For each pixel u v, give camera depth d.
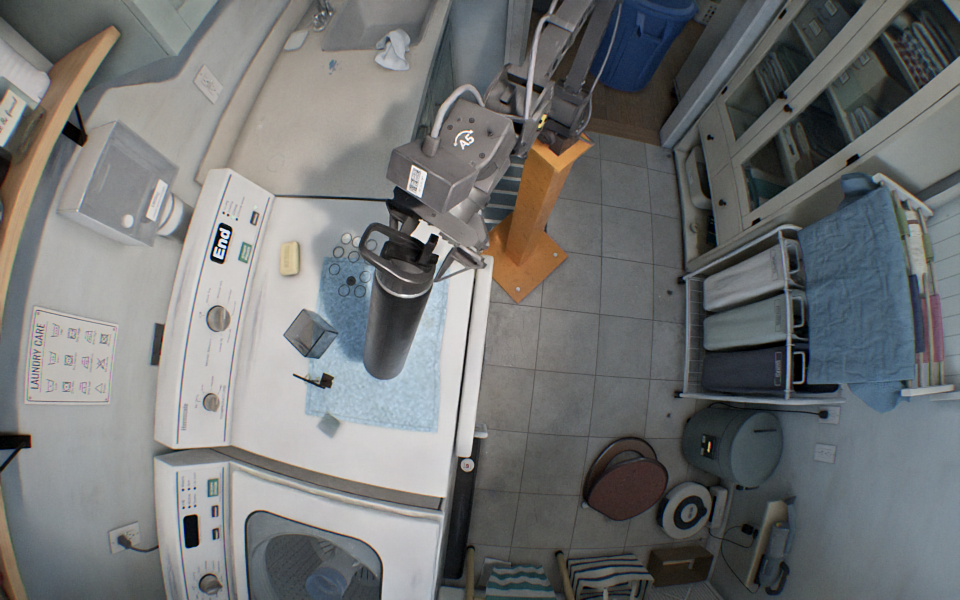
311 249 0.848
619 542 1.475
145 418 0.675
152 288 0.706
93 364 0.510
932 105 0.273
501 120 0.309
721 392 1.616
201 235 0.685
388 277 0.377
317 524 0.682
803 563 0.766
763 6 0.800
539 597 1.134
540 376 1.666
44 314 0.375
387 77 0.960
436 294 0.814
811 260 0.777
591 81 2.029
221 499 0.690
